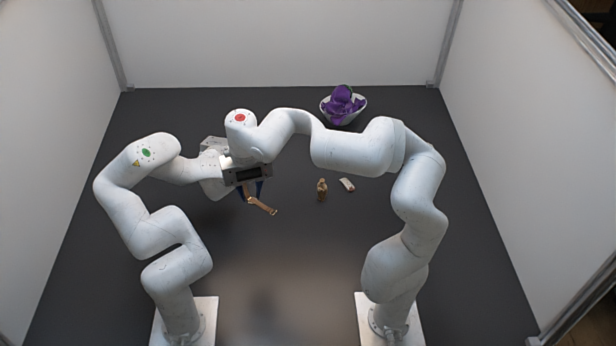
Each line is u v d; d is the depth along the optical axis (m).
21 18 1.320
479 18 1.721
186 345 1.286
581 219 1.150
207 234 1.567
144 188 1.708
